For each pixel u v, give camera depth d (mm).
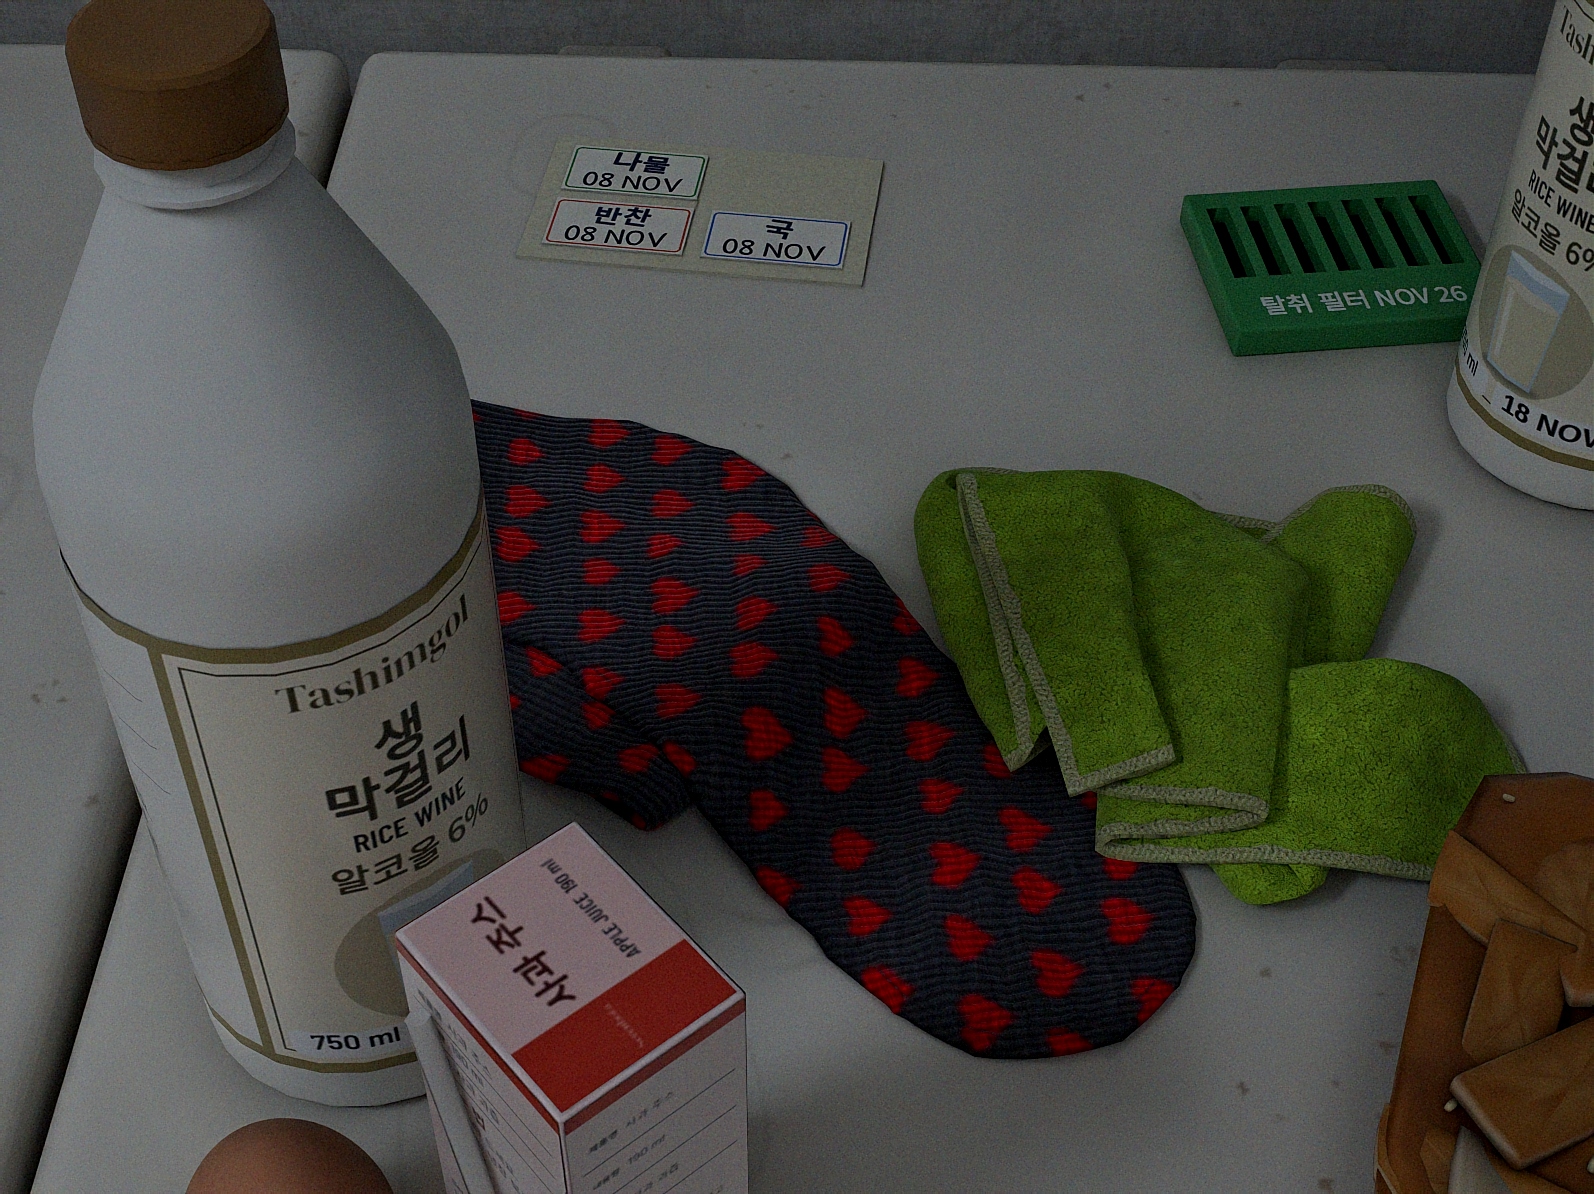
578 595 589
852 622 578
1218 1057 500
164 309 352
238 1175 415
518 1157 380
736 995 368
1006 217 723
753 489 626
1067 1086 495
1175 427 651
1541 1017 465
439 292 693
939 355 673
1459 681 556
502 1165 392
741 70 783
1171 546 584
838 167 740
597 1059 359
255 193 350
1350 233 700
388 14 880
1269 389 663
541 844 389
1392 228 712
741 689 557
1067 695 544
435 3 876
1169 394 661
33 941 520
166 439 359
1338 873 537
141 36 335
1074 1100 492
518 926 377
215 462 359
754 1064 498
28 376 663
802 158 743
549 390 660
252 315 353
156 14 339
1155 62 887
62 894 531
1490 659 587
